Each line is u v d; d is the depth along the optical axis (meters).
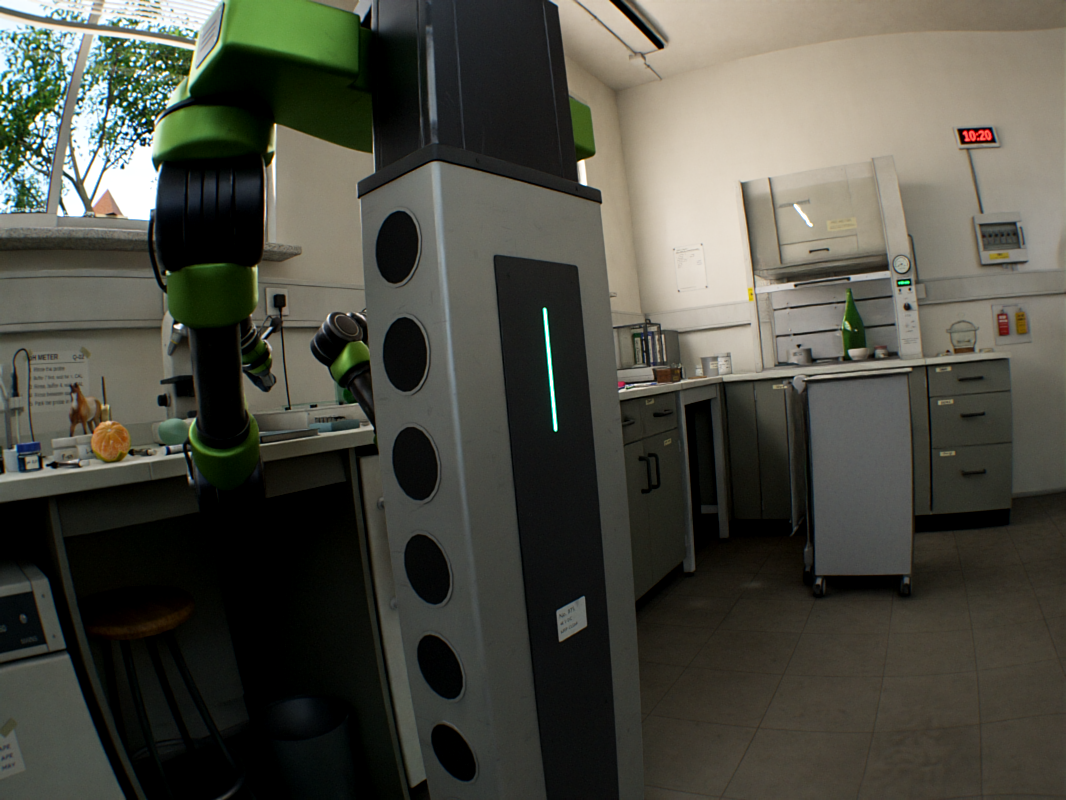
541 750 0.552
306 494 1.345
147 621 0.968
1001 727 1.070
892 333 3.411
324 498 1.310
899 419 2.169
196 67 0.486
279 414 1.468
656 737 1.540
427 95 0.526
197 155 0.536
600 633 0.631
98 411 1.182
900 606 2.070
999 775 0.894
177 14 1.509
